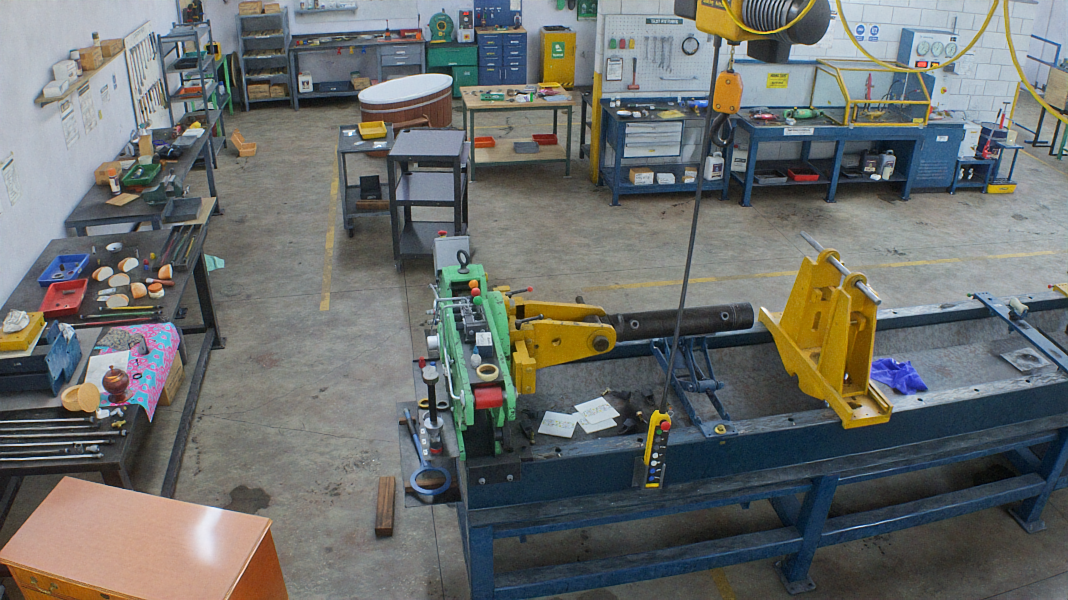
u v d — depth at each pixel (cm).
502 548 394.3
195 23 850.4
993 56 854.8
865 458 343.7
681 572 348.9
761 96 817.7
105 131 631.4
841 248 714.1
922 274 672.0
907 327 416.0
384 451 457.7
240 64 1084.1
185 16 892.4
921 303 625.5
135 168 606.9
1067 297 436.0
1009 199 847.9
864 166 822.6
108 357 376.4
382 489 421.0
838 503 423.1
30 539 264.0
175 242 486.3
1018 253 718.2
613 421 354.3
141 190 571.7
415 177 661.7
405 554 388.7
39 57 493.3
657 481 315.5
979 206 823.2
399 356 545.3
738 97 288.3
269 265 661.1
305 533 398.1
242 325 575.7
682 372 386.4
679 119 750.8
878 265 685.0
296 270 653.9
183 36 788.1
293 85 1050.6
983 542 392.2
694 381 337.0
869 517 367.2
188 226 510.6
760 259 689.3
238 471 437.1
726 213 777.7
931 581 370.6
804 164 849.1
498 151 853.5
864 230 752.2
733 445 325.9
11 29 447.2
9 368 335.8
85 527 272.3
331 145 938.4
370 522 407.3
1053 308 450.0
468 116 1048.3
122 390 342.0
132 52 689.9
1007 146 833.5
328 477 436.4
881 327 412.8
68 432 324.1
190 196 795.7
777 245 715.7
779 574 377.1
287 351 547.0
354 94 1075.2
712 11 272.8
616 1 746.2
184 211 714.9
